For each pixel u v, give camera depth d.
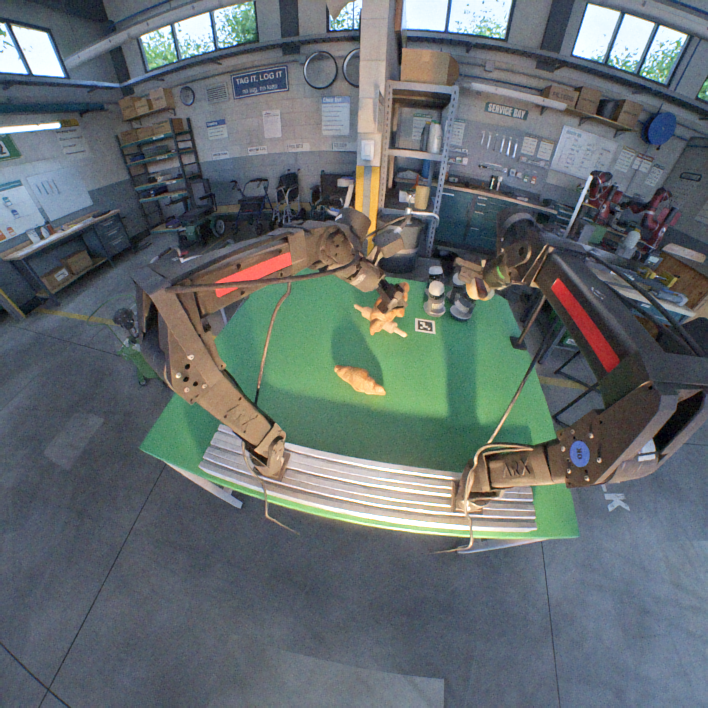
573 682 0.532
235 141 3.231
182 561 0.873
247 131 3.109
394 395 0.706
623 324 0.159
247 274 0.252
